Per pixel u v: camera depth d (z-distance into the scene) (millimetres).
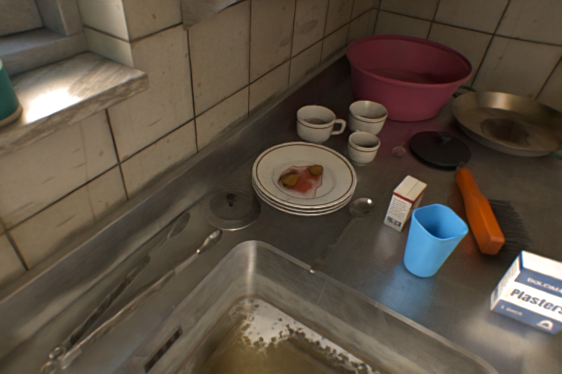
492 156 873
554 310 532
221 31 615
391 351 617
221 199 718
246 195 718
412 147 863
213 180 728
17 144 383
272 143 863
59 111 407
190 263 607
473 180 754
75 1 485
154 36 507
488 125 965
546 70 1002
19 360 488
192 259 596
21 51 457
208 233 654
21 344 500
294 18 789
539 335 554
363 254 640
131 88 472
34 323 502
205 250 616
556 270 510
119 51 497
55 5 474
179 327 574
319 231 672
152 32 502
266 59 759
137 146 558
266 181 720
